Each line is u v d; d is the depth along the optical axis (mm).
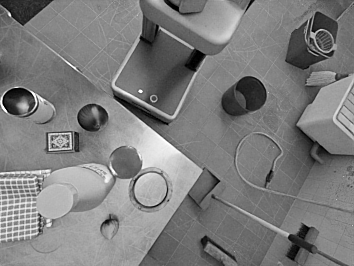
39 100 413
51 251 459
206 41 613
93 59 1405
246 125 1638
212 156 1536
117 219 500
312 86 1850
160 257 1362
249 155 1613
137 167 471
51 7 1378
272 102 1724
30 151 472
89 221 485
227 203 1185
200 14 598
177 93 1248
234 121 1616
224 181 1536
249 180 1588
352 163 1455
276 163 1665
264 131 1672
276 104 1732
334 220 1295
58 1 1393
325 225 1321
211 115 1573
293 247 1403
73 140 459
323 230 1311
